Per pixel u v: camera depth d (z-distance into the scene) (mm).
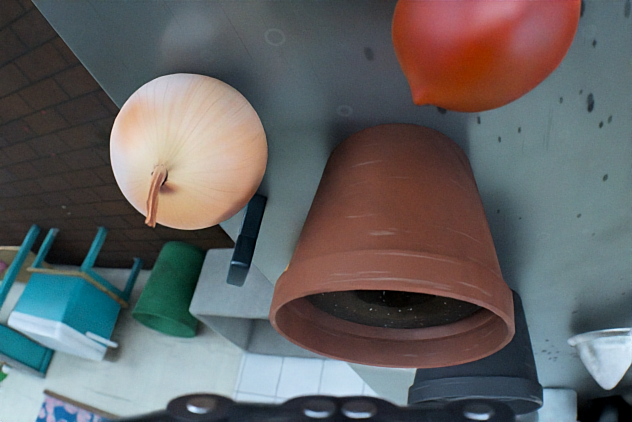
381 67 191
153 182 164
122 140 185
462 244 158
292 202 293
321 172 261
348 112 218
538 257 276
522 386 252
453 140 214
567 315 339
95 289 2232
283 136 244
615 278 274
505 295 150
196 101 181
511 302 155
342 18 177
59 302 2108
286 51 198
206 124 178
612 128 175
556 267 281
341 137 233
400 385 644
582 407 643
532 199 232
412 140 202
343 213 183
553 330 371
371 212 174
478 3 98
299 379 1796
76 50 228
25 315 2158
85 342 2097
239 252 264
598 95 165
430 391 283
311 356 1825
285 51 198
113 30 211
